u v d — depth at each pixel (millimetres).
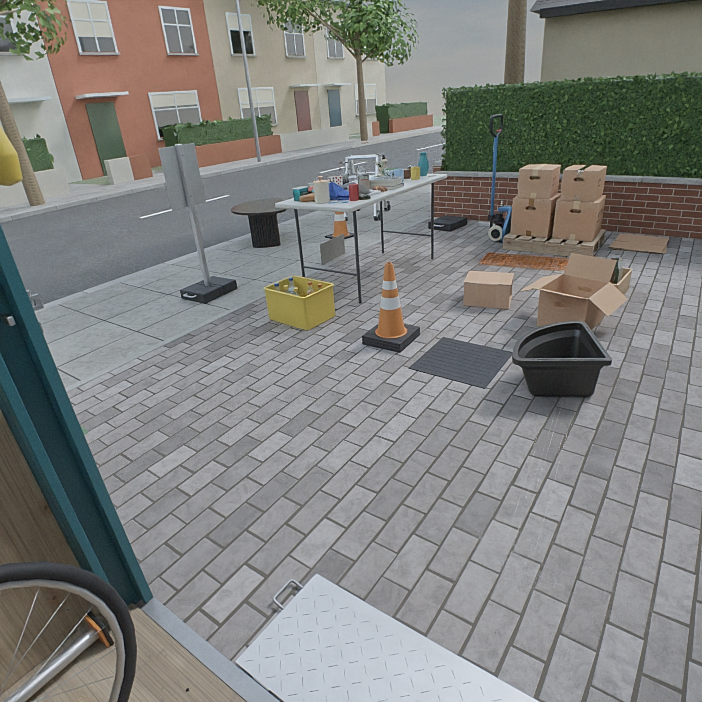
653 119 4388
